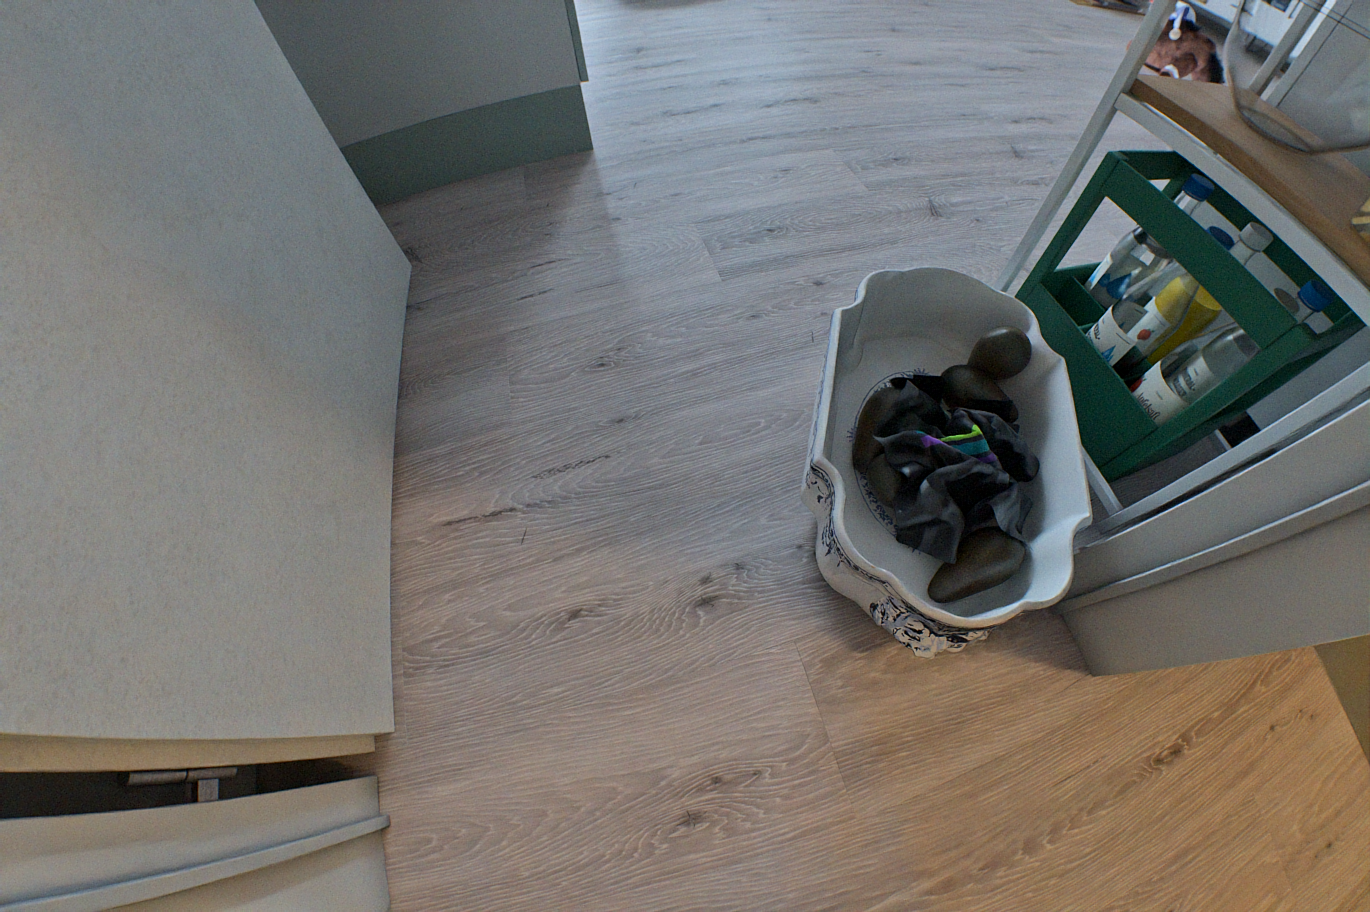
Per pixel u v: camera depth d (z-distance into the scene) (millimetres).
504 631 506
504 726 458
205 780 258
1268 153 283
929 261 782
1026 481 499
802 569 531
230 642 288
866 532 514
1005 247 804
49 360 192
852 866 387
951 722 445
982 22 1563
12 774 178
